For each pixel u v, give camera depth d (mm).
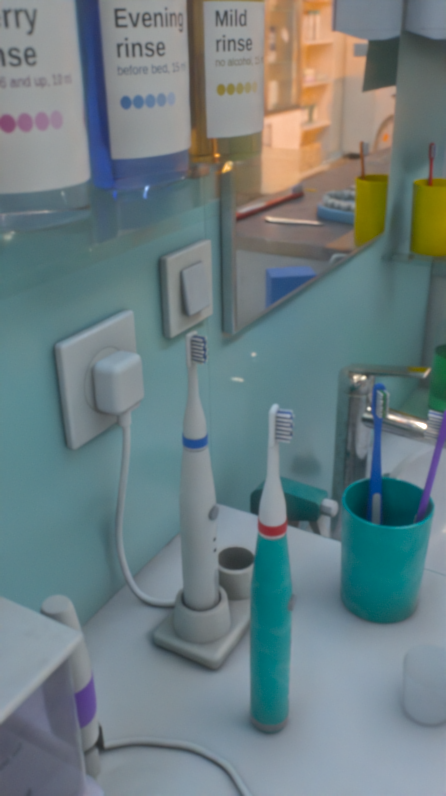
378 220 1018
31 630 338
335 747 512
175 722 533
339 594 650
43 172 336
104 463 598
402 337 1303
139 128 415
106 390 539
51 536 559
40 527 545
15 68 314
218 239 681
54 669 321
